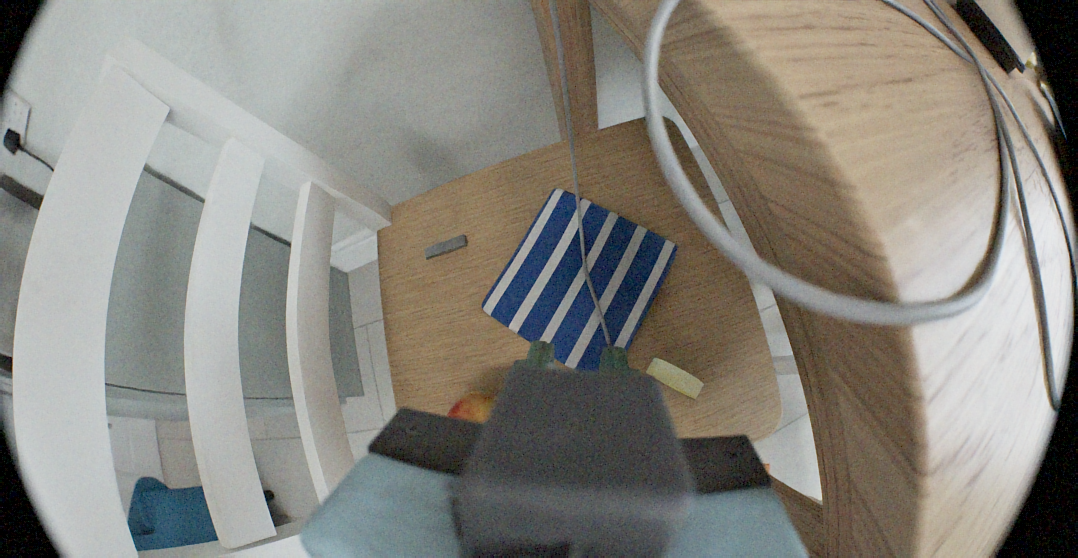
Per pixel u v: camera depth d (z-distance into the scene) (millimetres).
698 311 311
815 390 106
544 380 61
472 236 387
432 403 339
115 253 98
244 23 251
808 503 145
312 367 247
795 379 617
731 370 286
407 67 439
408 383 351
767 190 67
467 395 283
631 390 57
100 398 64
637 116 700
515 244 373
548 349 146
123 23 115
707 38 64
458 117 576
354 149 557
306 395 226
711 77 71
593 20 441
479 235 385
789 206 60
